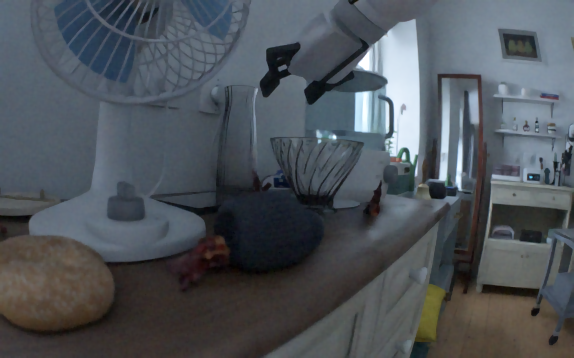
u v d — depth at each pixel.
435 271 1.042
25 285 0.082
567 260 1.647
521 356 0.958
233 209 0.199
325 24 0.369
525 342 1.068
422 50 2.191
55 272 0.098
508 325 1.309
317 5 0.945
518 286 1.642
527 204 1.648
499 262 1.767
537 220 1.864
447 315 1.603
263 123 0.786
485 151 1.984
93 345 0.091
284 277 0.201
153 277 0.177
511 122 2.035
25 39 0.302
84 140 0.430
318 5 0.950
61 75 0.182
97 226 0.184
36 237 0.132
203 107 0.621
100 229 0.184
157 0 0.193
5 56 0.277
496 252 1.788
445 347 1.249
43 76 0.349
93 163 0.447
